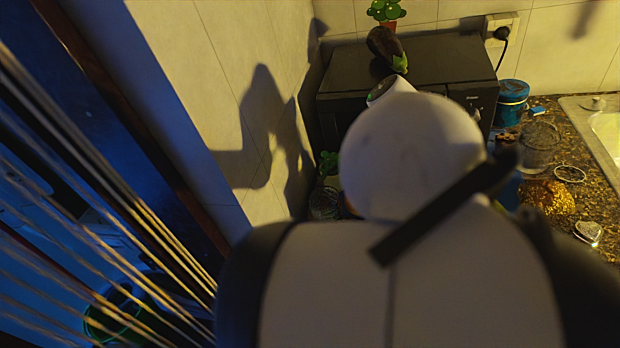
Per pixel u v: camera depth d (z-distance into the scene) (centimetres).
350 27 101.7
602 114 91.9
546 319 12.0
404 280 13.9
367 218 20.6
